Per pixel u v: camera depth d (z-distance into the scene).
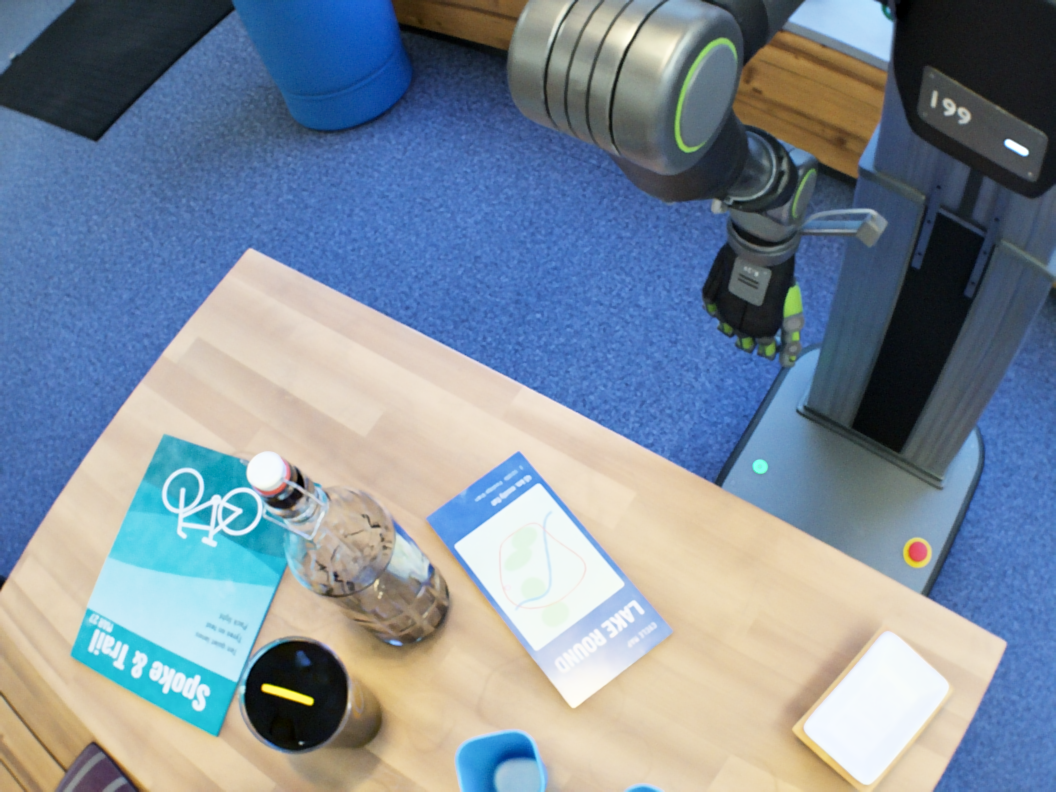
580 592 0.796
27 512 1.826
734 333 0.810
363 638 0.816
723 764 0.712
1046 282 0.780
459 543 0.835
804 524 1.292
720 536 0.803
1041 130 0.449
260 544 0.869
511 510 0.841
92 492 0.936
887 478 1.297
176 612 0.850
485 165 2.021
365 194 2.043
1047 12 0.346
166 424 0.957
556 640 0.781
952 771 1.281
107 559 0.890
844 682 0.678
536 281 1.854
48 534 0.923
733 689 0.740
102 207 2.219
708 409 1.667
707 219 1.856
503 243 1.911
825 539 1.275
